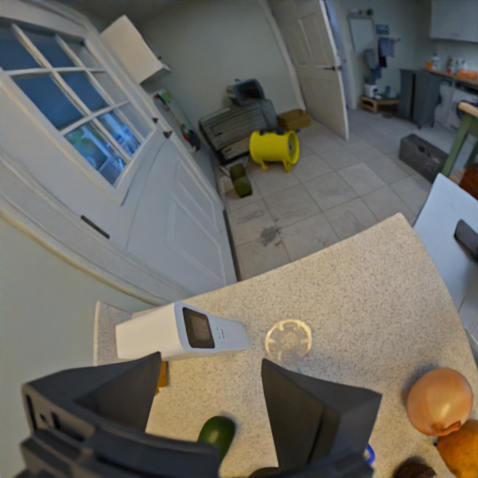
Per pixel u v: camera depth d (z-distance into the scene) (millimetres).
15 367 65
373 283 184
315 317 202
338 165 1438
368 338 153
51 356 130
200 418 174
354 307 183
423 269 146
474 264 105
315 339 187
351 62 1187
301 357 179
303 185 1493
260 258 1315
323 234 1188
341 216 1186
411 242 173
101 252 318
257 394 175
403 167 1067
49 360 123
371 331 156
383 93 1498
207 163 1968
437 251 172
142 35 578
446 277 143
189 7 609
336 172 1409
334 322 187
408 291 149
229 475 99
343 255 224
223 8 675
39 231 171
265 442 126
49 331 148
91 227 310
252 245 1401
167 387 221
